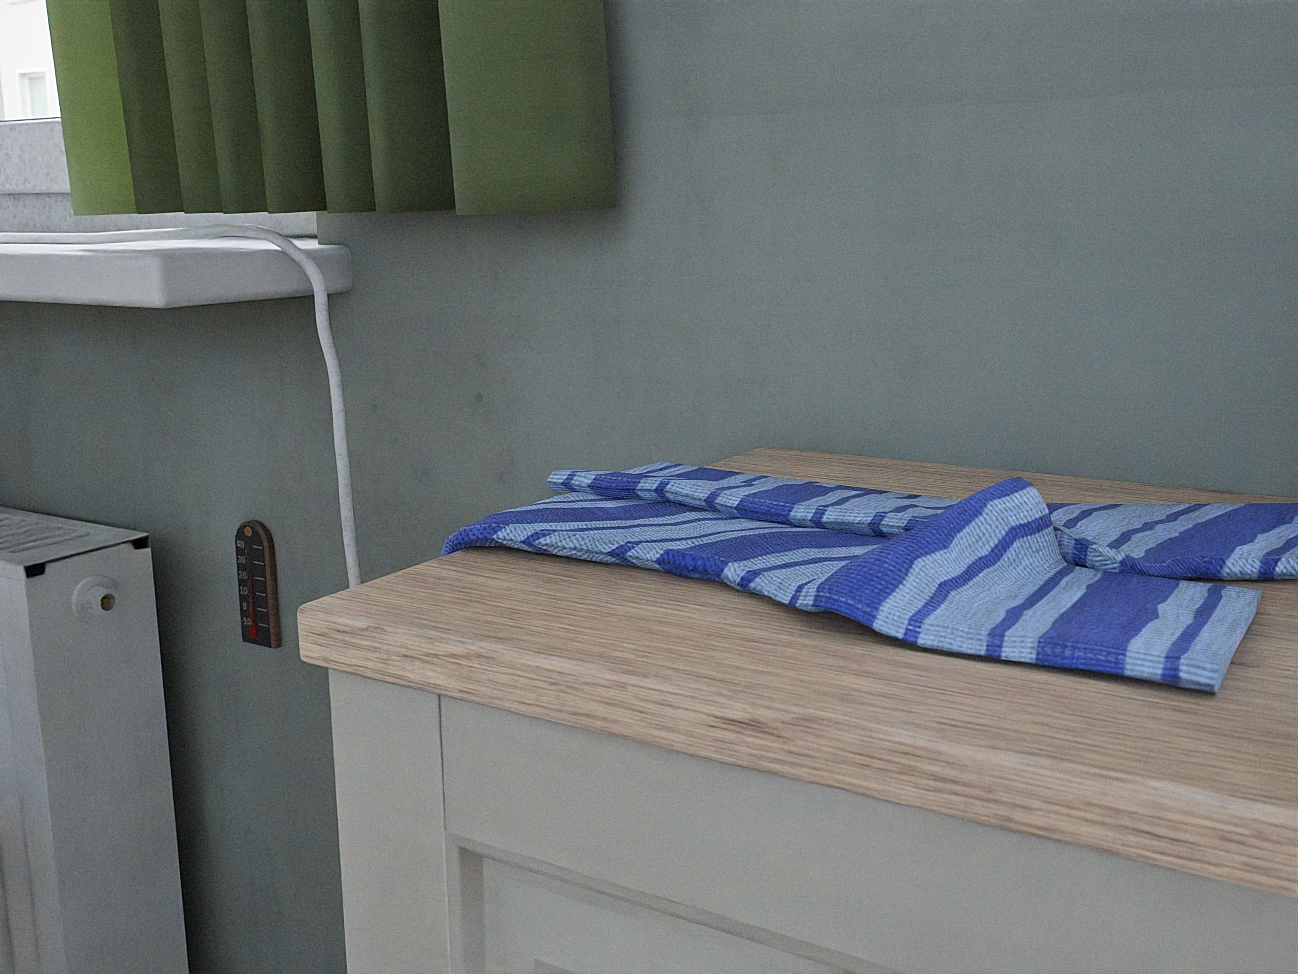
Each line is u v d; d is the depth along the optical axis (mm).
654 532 492
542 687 387
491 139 692
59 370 1053
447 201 765
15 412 1094
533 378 808
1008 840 327
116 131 858
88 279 778
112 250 818
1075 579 425
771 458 672
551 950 418
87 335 1026
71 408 1053
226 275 785
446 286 831
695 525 502
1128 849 303
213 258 777
